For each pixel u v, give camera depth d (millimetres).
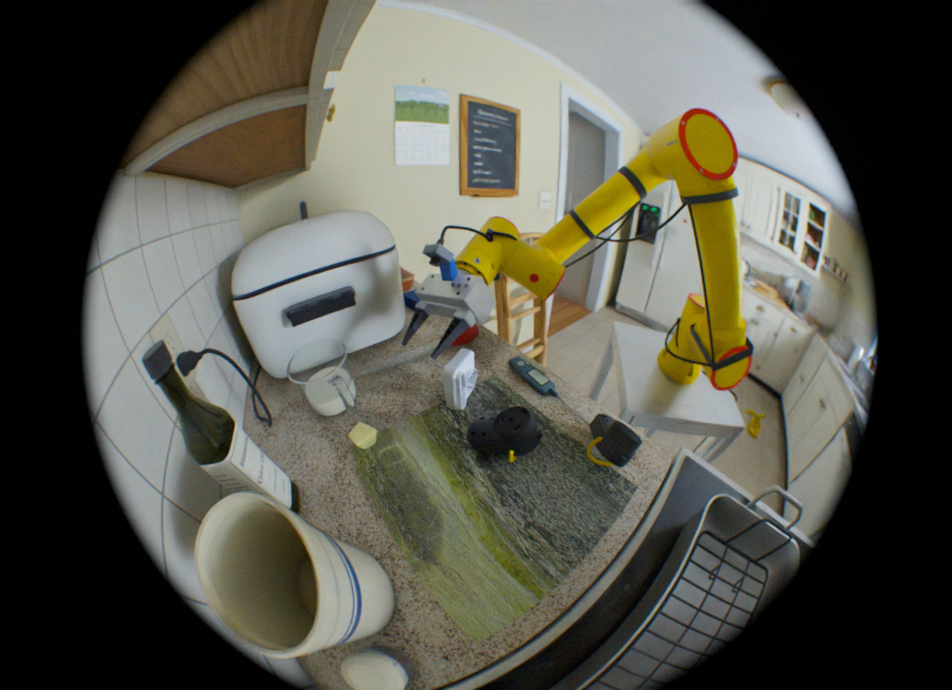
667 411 431
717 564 102
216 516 73
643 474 274
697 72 383
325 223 376
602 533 210
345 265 404
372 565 157
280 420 341
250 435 296
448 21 477
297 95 133
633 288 2389
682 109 902
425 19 428
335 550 116
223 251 381
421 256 1103
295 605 87
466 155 962
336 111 550
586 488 270
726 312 289
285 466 268
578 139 1971
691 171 215
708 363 336
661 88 766
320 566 78
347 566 110
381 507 246
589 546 199
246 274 289
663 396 471
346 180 732
